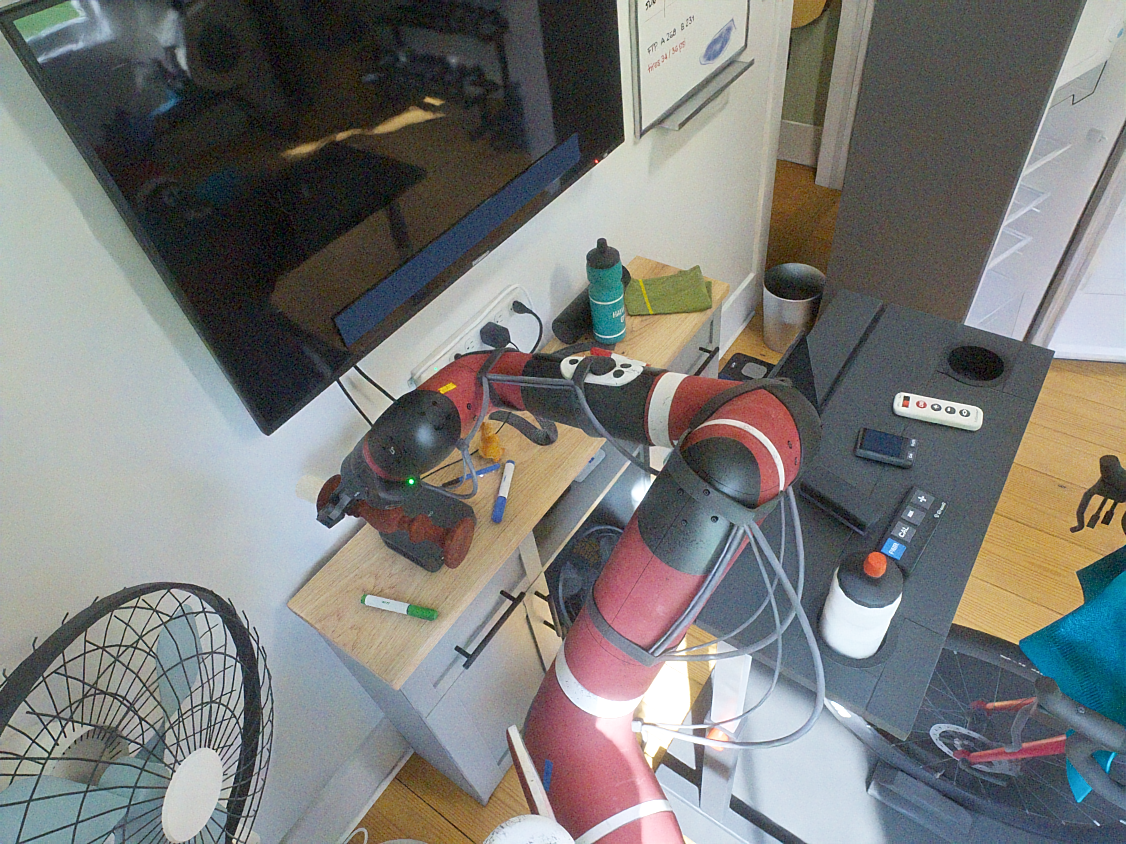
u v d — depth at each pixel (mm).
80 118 698
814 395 1100
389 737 1723
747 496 621
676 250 2094
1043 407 2377
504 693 1535
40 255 772
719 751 1281
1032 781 1639
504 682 1513
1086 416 2334
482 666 1379
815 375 1087
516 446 1416
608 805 746
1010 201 1758
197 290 861
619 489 1880
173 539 1041
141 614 1043
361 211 1019
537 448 1407
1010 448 1046
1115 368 2460
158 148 767
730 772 1339
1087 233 2109
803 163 3538
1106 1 1682
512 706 1598
